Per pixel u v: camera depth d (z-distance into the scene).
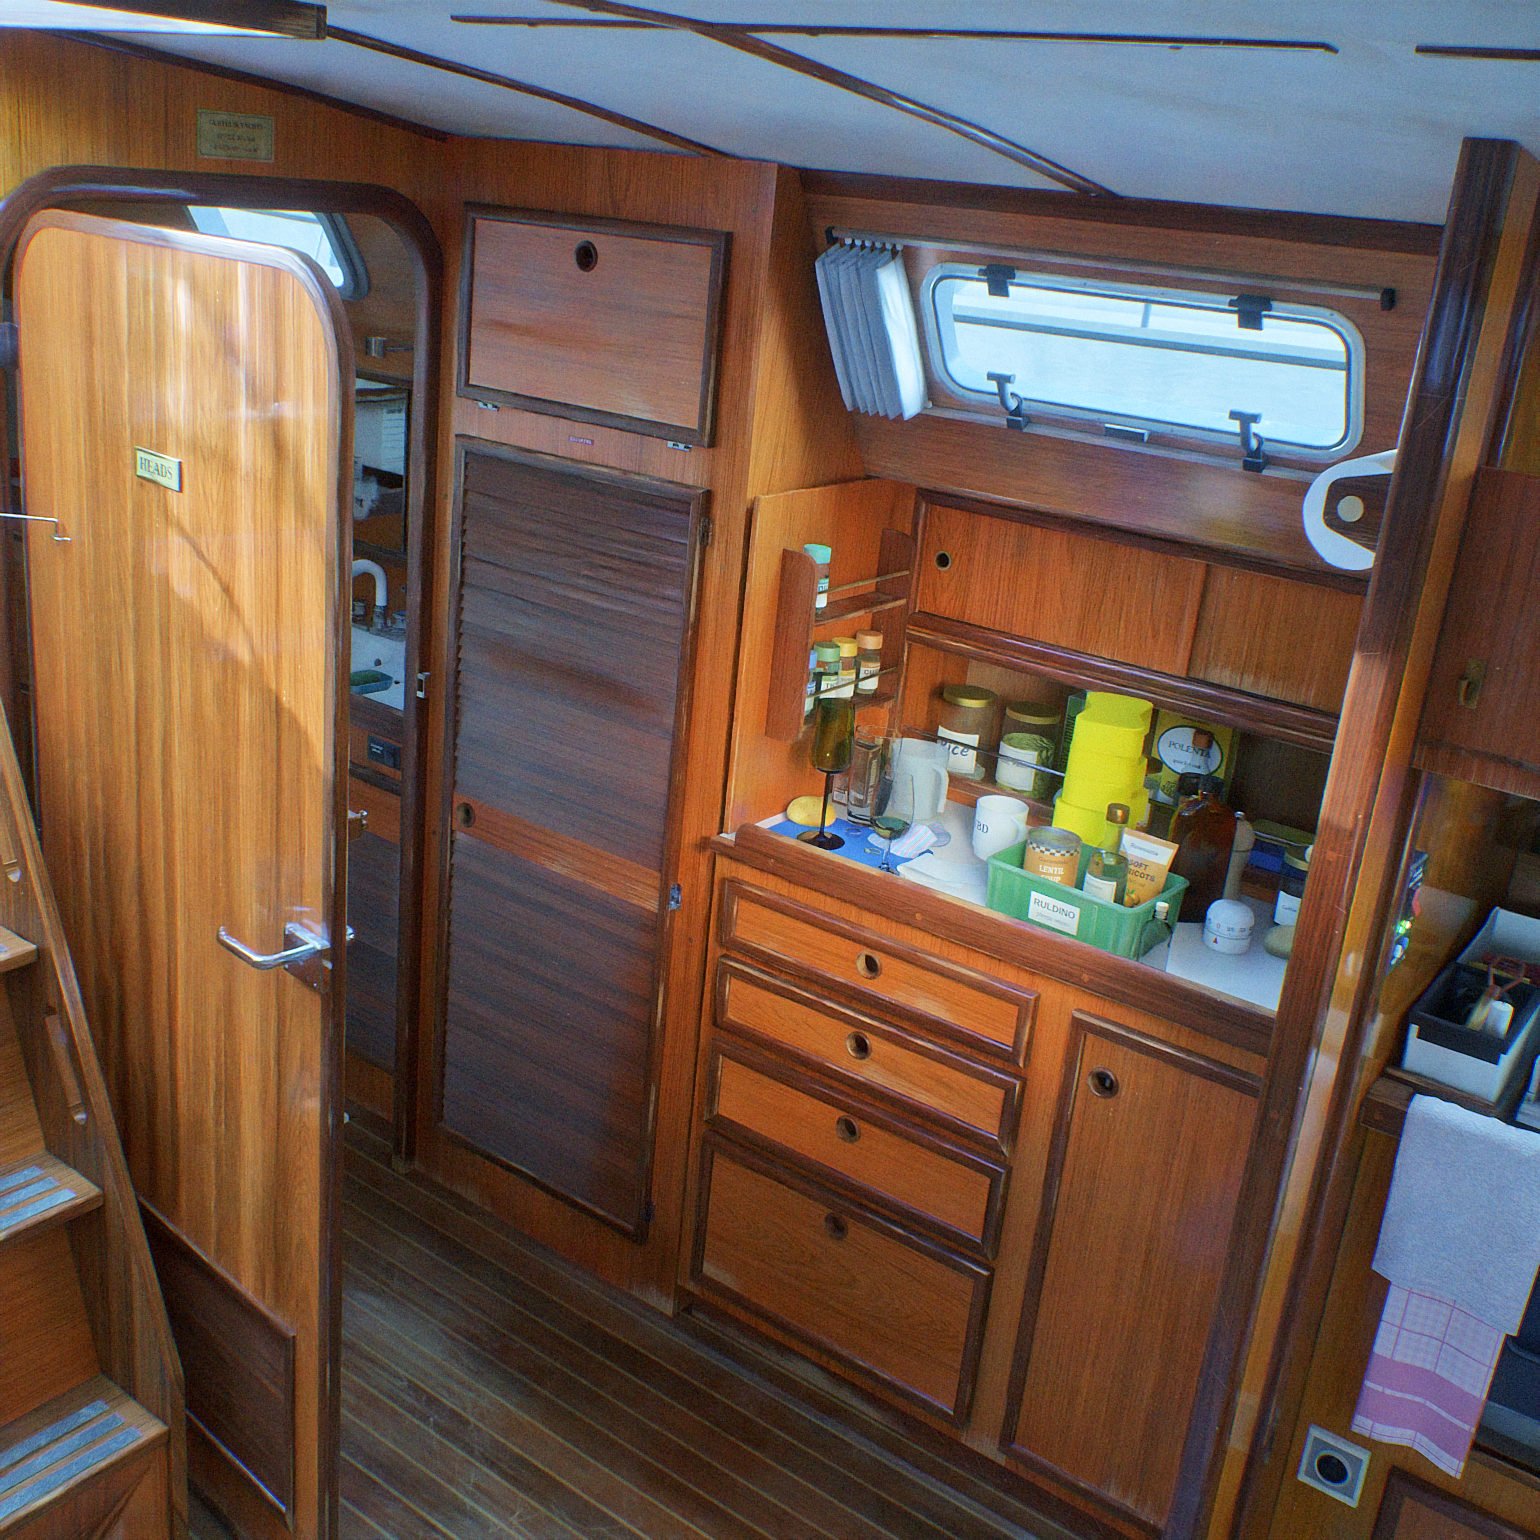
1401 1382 1.943
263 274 1.738
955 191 2.201
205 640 1.949
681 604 2.543
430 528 2.836
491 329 2.656
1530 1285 1.821
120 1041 2.299
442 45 1.771
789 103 1.807
